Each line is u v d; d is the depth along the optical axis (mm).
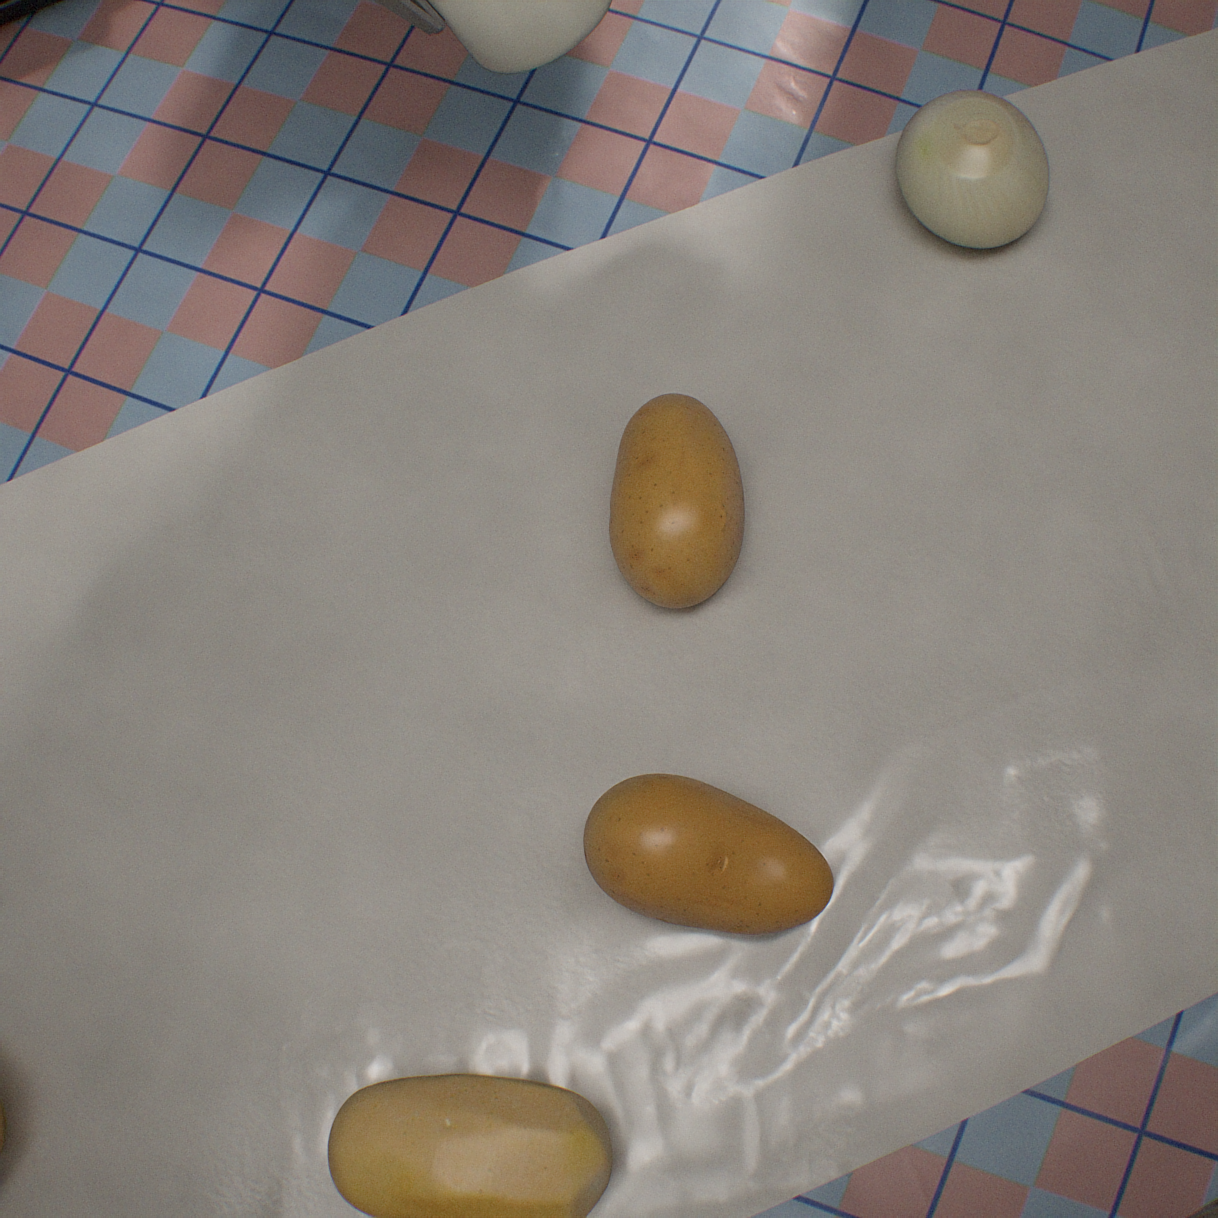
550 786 626
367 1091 550
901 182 677
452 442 676
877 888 609
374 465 674
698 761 627
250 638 649
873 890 608
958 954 599
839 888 609
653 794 561
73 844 622
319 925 609
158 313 703
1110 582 647
